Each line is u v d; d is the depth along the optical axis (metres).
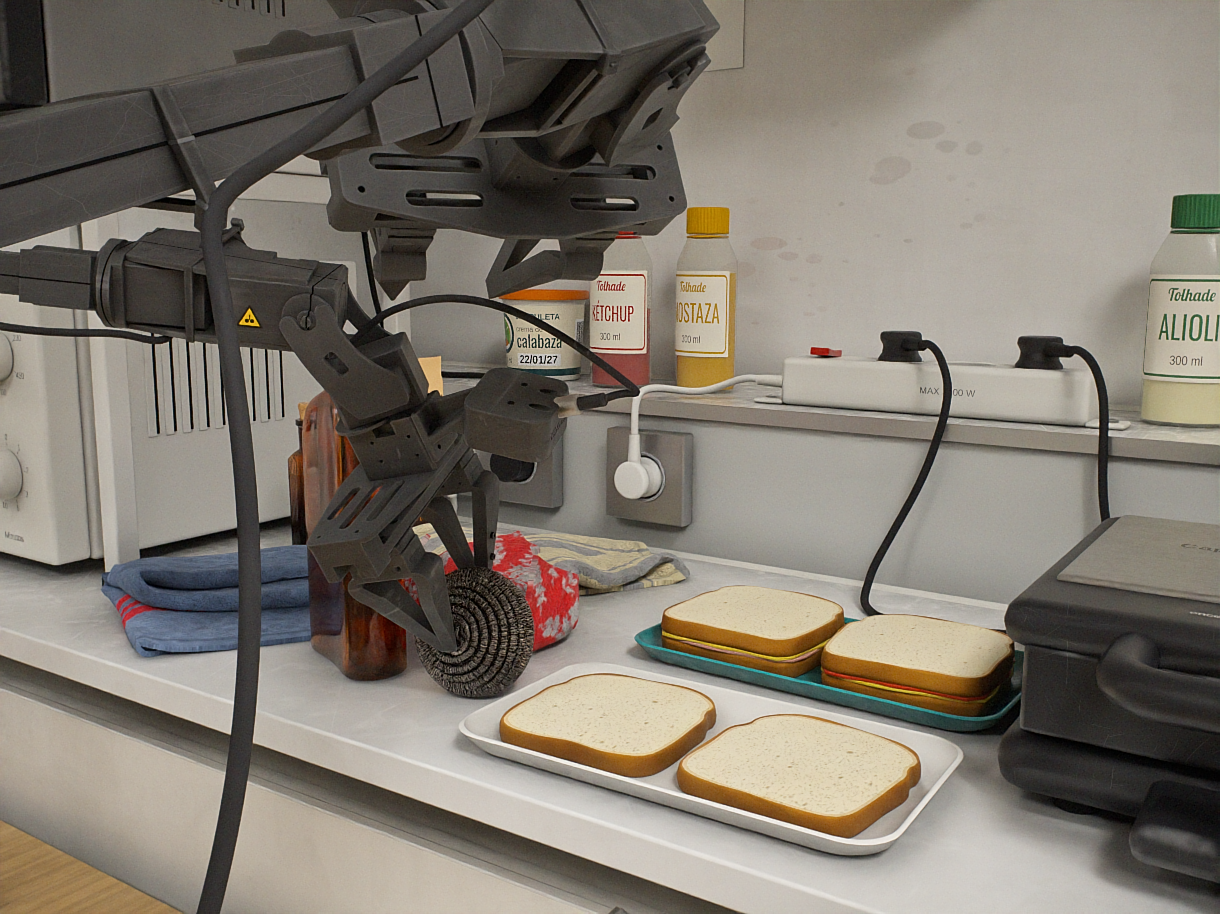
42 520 0.927
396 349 0.607
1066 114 0.966
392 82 0.237
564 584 0.778
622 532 1.067
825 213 1.095
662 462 1.012
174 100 0.228
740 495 0.993
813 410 0.955
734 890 0.501
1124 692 0.459
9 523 0.956
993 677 0.657
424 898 0.642
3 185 0.205
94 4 0.894
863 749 0.584
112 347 0.891
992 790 0.573
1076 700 0.524
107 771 0.805
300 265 0.599
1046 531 0.854
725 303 1.064
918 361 0.943
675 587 0.933
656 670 0.741
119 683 0.746
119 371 0.898
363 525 0.596
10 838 0.834
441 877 0.632
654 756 0.577
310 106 0.256
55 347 0.910
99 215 0.220
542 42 0.310
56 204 0.213
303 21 1.064
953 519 0.891
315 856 0.690
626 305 1.101
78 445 0.934
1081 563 0.589
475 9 0.243
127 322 0.591
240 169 0.231
